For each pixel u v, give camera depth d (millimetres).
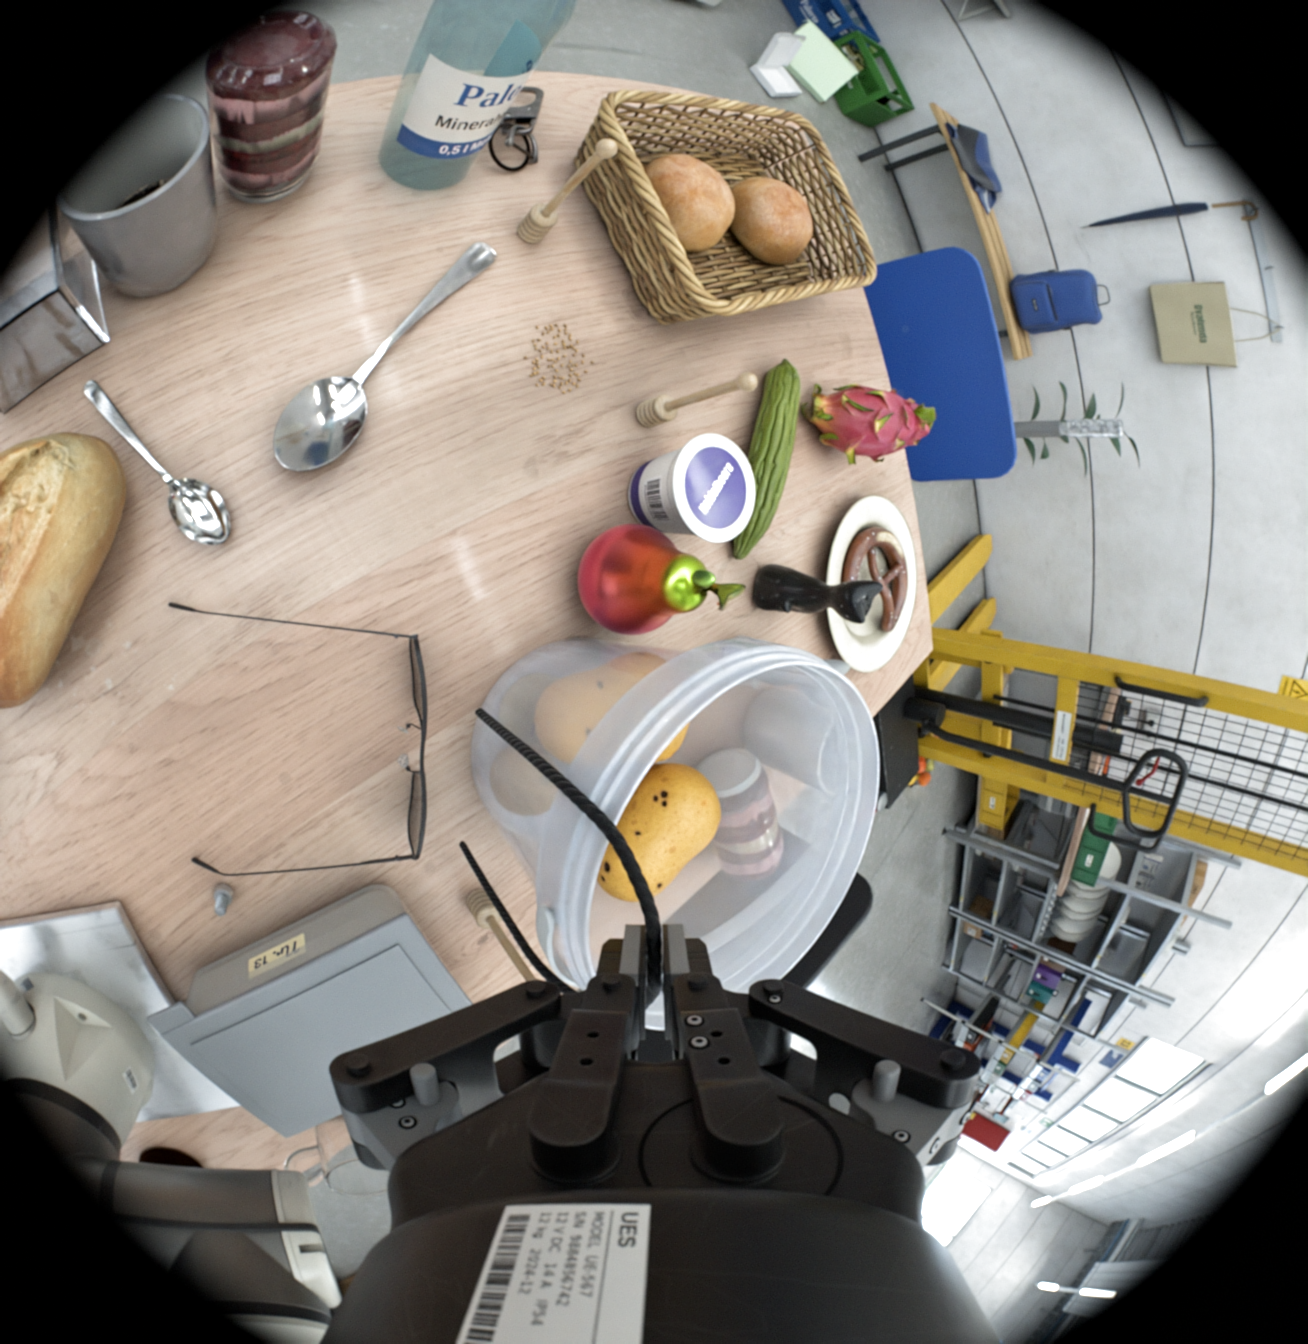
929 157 1447
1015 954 3705
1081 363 1580
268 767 251
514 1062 103
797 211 329
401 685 295
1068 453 1869
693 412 383
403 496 274
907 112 1337
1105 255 1190
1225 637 1548
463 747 327
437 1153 54
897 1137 61
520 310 286
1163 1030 2483
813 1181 51
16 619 107
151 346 159
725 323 383
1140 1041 2732
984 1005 3521
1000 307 1721
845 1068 84
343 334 227
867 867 2334
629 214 267
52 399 127
